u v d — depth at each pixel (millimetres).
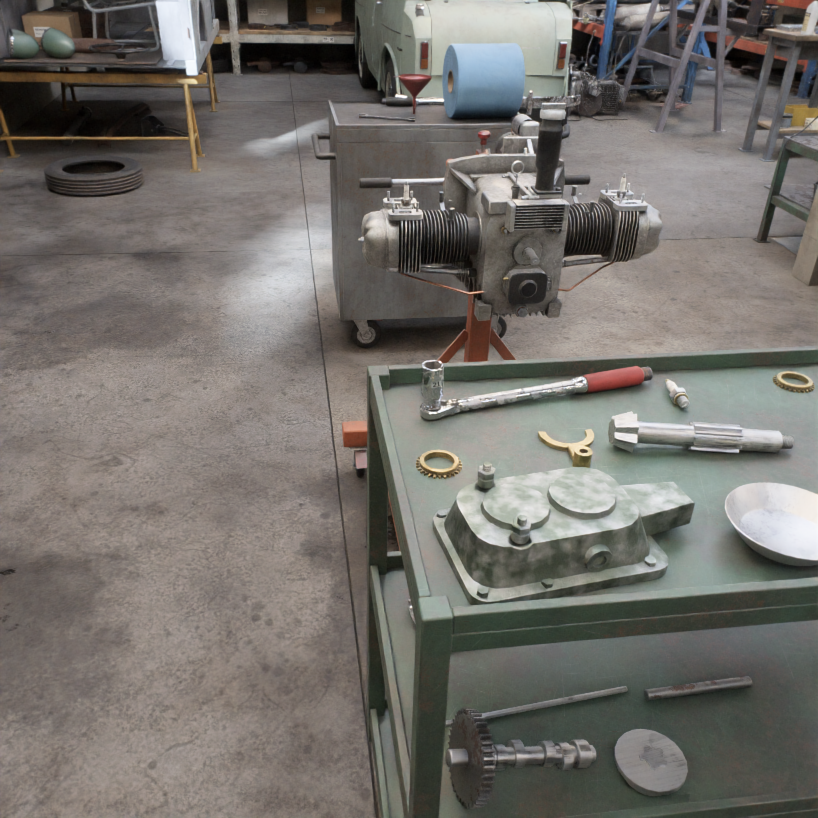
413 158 2845
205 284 3809
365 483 2470
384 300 3108
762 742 1068
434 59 5750
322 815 1548
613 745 1057
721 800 968
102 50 5173
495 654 1183
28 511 2318
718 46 6671
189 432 2696
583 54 9537
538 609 746
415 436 1039
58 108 7208
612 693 1124
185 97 5436
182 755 1652
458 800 978
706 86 9094
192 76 5399
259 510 2344
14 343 3230
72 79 5311
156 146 6114
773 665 1180
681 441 1008
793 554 841
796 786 1015
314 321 3481
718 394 1153
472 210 1913
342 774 1622
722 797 999
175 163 5702
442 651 754
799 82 8690
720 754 1051
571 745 1027
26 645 1893
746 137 6368
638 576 810
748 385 1179
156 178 5357
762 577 826
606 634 776
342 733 1704
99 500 2369
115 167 5405
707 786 1011
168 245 4256
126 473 2488
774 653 1200
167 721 1721
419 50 5714
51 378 2992
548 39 5800
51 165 5084
